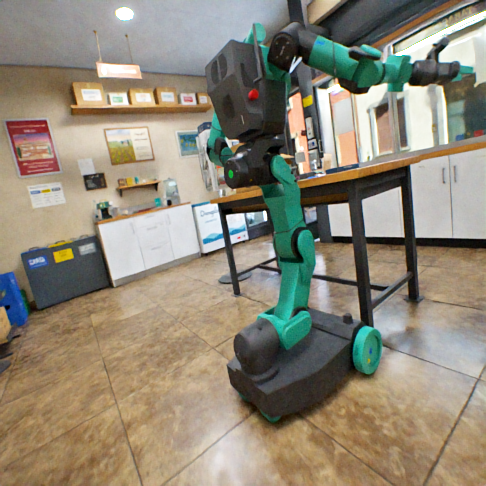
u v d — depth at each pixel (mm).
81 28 3167
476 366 1141
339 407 1100
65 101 3876
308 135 3552
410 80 1037
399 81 1037
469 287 1785
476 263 2114
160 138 4723
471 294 1697
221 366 1545
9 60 3394
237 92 982
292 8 3330
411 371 1199
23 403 1584
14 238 3595
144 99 4296
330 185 1430
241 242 5240
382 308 1774
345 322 1290
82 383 1666
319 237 3880
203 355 1695
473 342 1284
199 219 4545
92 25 3162
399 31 2469
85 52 3634
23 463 1144
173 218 4349
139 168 4533
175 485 929
